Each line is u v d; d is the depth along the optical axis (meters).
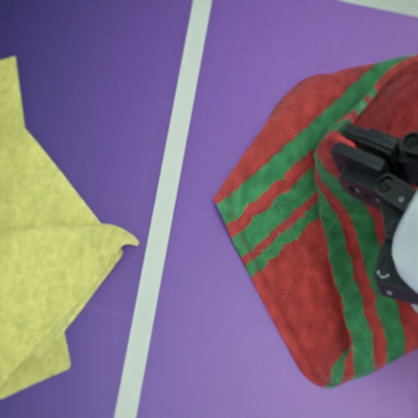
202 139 0.491
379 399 0.436
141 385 0.449
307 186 0.471
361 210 0.443
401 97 0.448
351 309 0.422
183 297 0.462
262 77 0.501
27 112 0.507
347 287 0.430
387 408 0.435
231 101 0.497
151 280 0.467
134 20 0.521
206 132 0.492
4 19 0.529
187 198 0.480
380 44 0.501
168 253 0.471
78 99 0.506
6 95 0.509
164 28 0.517
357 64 0.498
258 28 0.512
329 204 0.449
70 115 0.503
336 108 0.474
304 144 0.472
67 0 0.529
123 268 0.470
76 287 0.461
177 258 0.470
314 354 0.439
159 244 0.473
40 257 0.461
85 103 0.505
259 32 0.511
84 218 0.479
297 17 0.512
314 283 0.454
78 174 0.491
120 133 0.497
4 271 0.457
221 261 0.467
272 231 0.465
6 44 0.523
